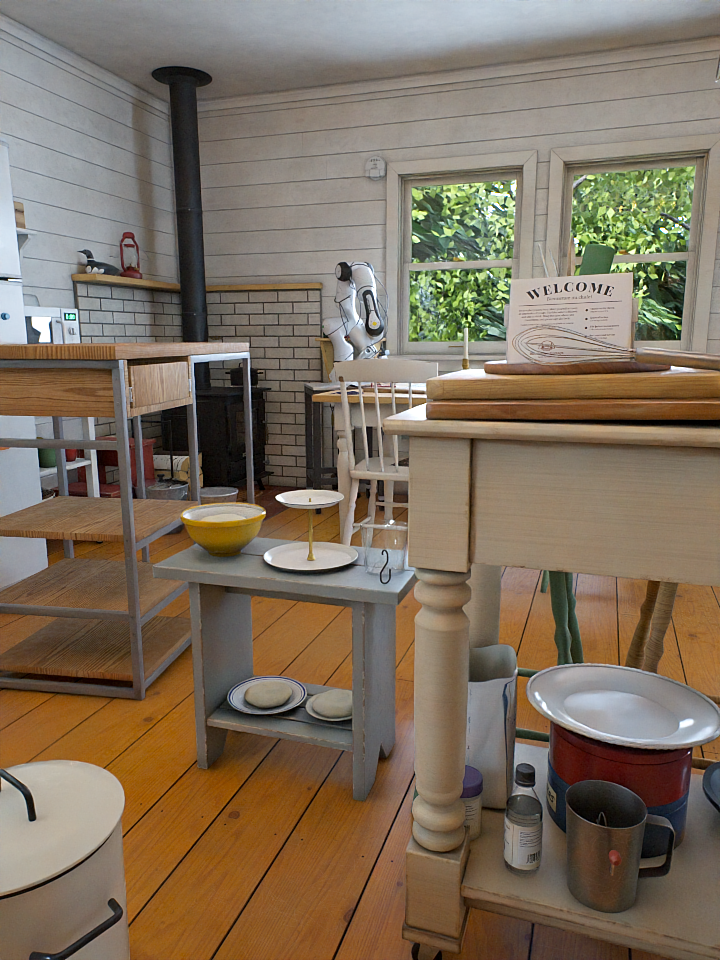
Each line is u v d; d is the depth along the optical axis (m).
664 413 0.864
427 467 0.990
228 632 1.795
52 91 3.811
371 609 1.579
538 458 0.948
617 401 0.894
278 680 1.872
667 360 0.963
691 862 1.149
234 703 1.754
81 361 1.896
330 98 4.427
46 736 1.889
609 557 0.943
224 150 4.702
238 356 2.747
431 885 1.111
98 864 0.903
